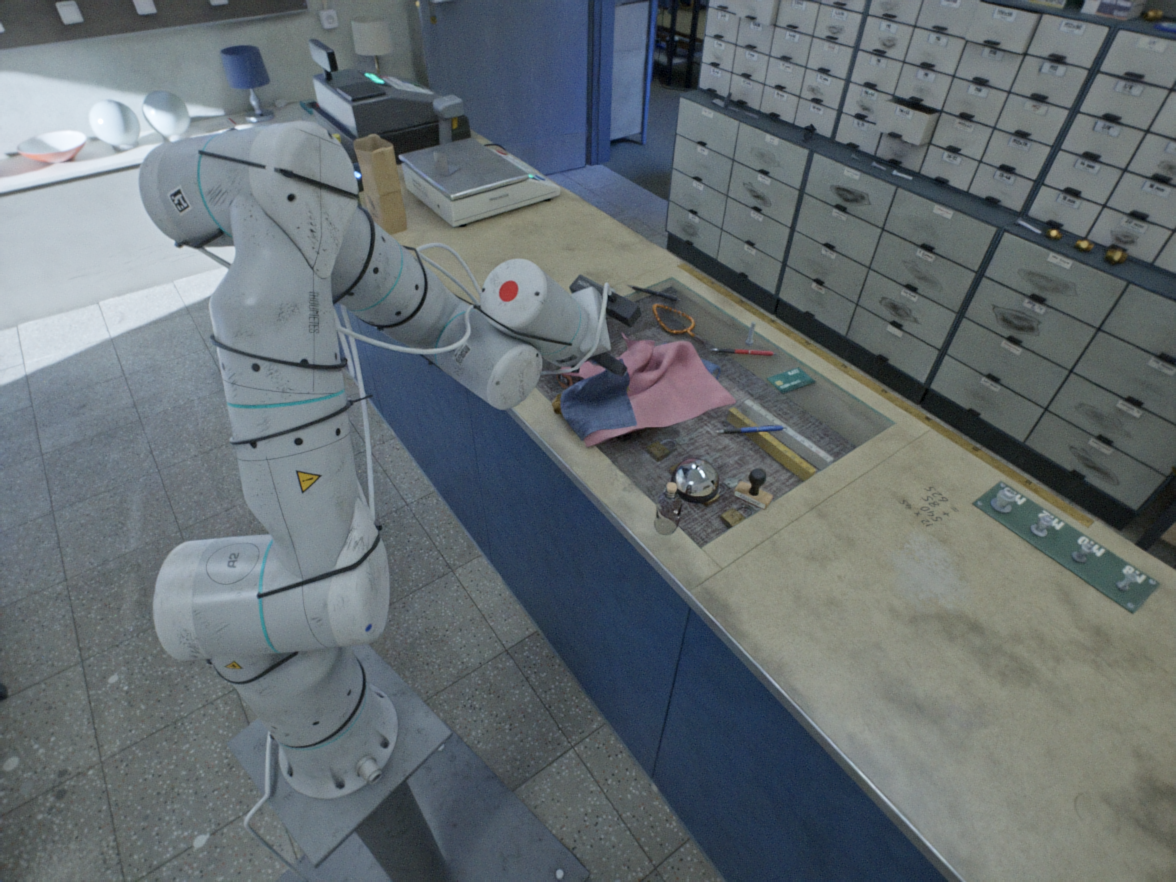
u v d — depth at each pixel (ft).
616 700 5.117
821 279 9.273
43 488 7.738
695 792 4.512
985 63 6.922
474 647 6.355
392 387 7.092
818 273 9.274
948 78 7.267
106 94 9.917
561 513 4.461
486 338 2.953
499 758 5.631
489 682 6.108
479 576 6.926
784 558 3.470
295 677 2.360
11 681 6.077
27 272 9.737
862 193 8.238
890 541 3.554
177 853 5.113
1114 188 6.461
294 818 2.847
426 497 7.688
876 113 8.077
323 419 2.016
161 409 8.728
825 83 8.455
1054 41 6.376
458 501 6.725
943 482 3.860
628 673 4.650
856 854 3.095
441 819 5.256
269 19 10.561
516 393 3.037
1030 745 2.800
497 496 5.527
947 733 2.833
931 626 3.195
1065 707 2.917
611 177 14.033
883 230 8.235
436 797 5.370
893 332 8.667
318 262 1.954
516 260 2.887
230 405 1.988
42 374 9.222
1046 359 7.883
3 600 6.680
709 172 10.184
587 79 13.369
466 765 5.548
